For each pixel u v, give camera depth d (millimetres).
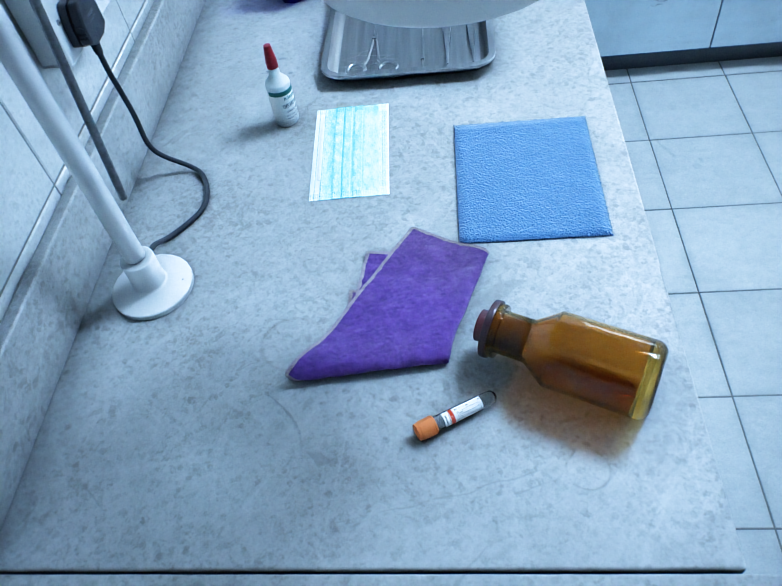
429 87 935
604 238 730
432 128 879
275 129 916
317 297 724
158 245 773
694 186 1990
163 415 654
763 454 1473
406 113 905
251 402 652
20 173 678
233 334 706
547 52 954
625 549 530
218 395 662
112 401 671
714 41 2209
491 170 813
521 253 730
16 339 631
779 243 1824
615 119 848
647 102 2251
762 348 1634
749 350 1634
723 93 2235
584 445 587
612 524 543
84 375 695
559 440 592
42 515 604
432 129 878
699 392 1581
